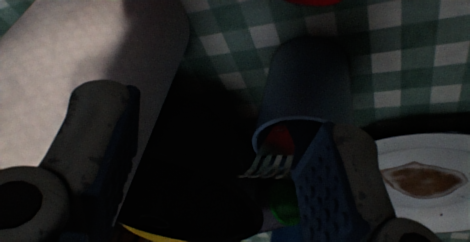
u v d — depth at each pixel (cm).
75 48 21.2
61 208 5.2
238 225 47.8
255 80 35.7
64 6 23.1
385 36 28.7
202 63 35.2
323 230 7.4
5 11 34.6
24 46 20.6
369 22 27.9
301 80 26.4
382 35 28.6
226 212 51.4
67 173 5.6
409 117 35.8
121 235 338.8
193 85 38.2
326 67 27.4
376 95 34.2
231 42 32.3
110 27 23.2
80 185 5.5
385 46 29.4
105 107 6.7
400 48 29.3
